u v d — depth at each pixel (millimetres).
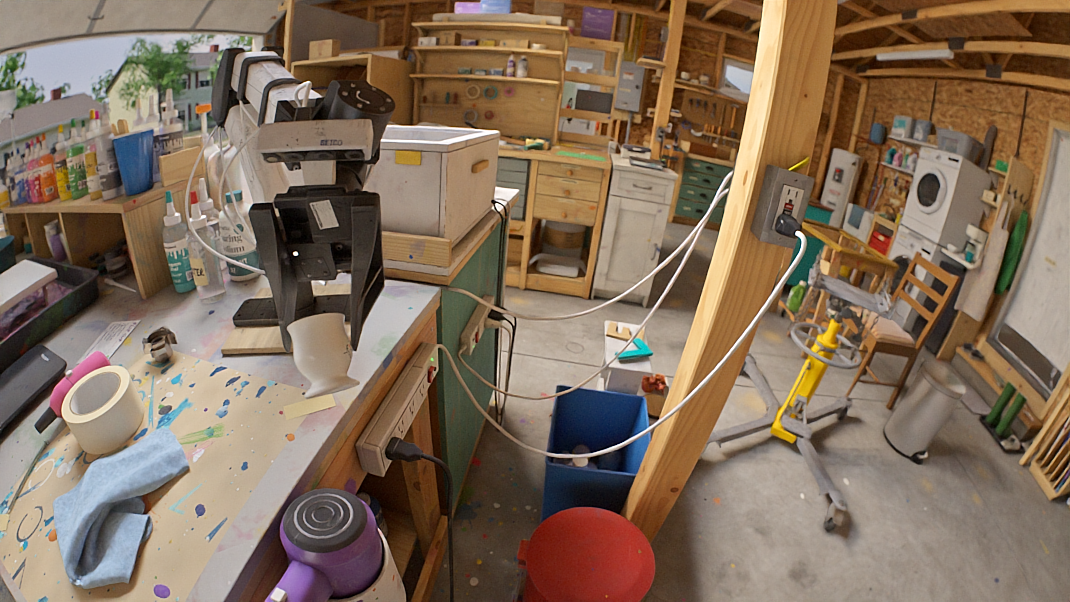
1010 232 1869
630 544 773
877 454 1541
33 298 421
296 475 318
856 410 1853
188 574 198
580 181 2305
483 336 1252
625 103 4653
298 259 321
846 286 1363
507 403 1708
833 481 1402
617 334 1424
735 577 1043
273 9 2973
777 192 481
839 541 1129
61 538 145
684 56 4468
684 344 2302
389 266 728
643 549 767
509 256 2744
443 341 824
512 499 1280
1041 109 1327
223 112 417
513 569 1049
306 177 280
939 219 2448
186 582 191
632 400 1284
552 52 2344
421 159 660
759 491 1368
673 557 1118
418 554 1045
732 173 642
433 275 727
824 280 1376
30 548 115
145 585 169
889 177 3779
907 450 1497
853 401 1927
